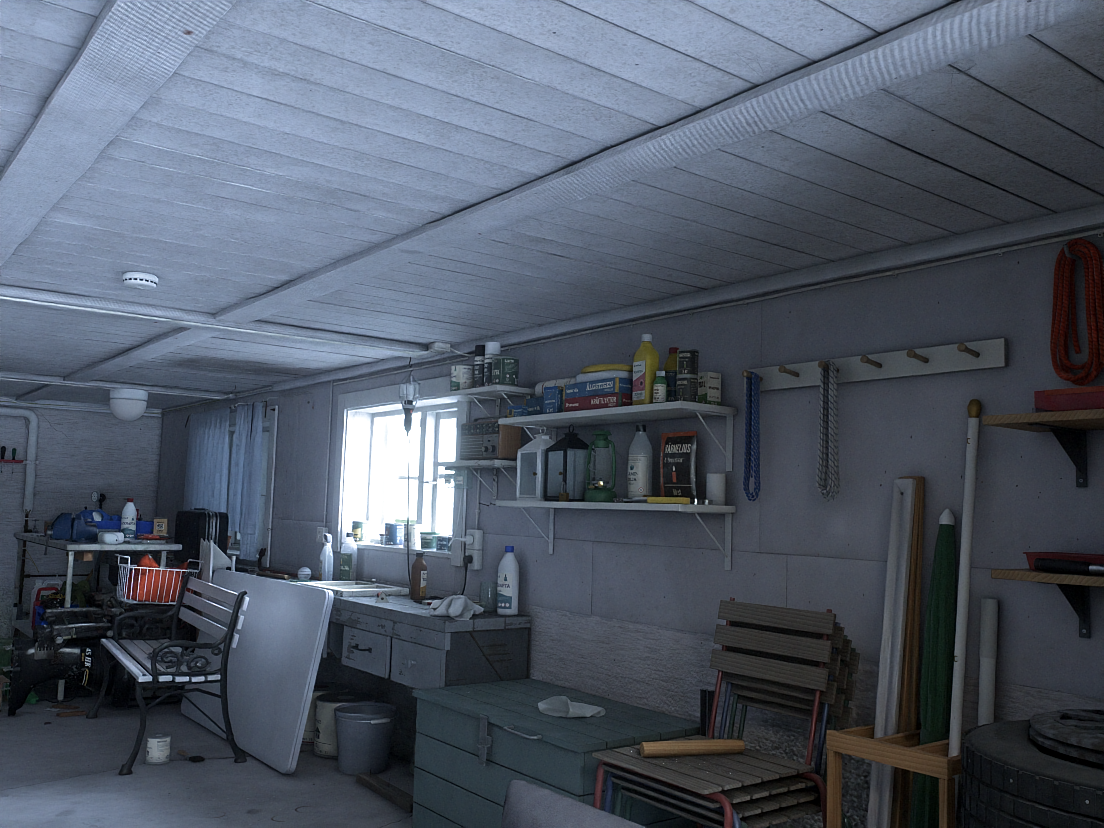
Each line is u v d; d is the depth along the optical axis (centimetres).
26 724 503.3
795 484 289.2
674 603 325.2
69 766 428.0
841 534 275.1
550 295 335.2
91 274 323.7
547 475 356.1
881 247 263.9
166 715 533.5
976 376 247.0
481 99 175.7
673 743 252.0
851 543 272.3
